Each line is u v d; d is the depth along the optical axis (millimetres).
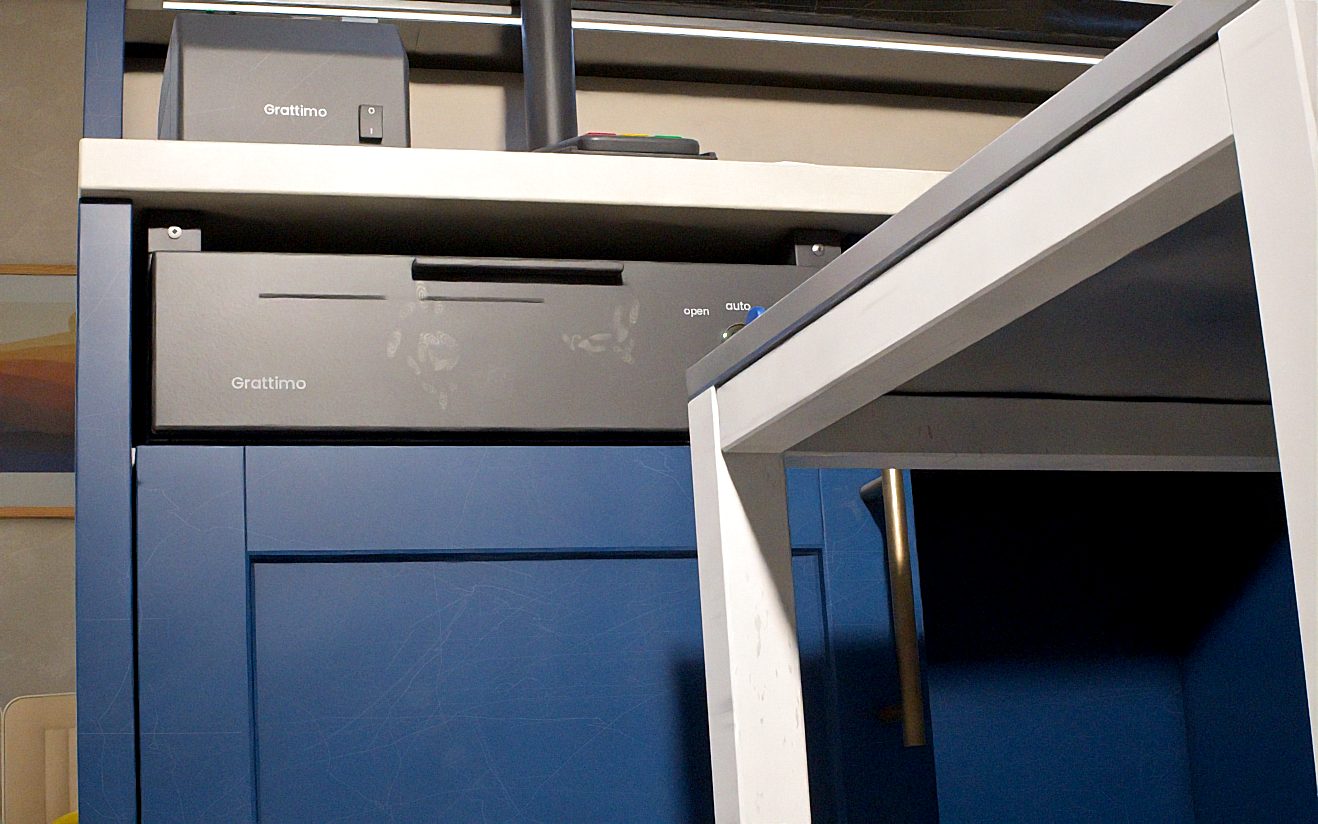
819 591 1116
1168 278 788
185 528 1022
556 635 1070
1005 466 984
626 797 1059
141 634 1003
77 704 986
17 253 4685
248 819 996
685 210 1137
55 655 4492
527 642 1064
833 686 1100
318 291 1072
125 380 1031
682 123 1732
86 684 990
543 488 1080
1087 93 608
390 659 1042
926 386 946
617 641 1078
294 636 1031
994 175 665
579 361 1103
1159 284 796
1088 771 1693
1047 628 1714
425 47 1635
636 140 1206
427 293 1088
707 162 1140
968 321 711
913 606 1077
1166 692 1731
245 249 1155
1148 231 617
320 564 1044
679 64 1704
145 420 1072
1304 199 505
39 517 4537
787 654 897
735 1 1600
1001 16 1668
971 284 683
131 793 983
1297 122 507
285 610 1033
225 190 1059
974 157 678
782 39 1642
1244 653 1638
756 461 914
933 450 948
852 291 781
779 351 845
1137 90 587
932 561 1699
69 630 4514
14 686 4449
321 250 1166
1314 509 499
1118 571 1746
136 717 1488
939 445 950
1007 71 1757
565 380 1098
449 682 1048
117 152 1047
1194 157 556
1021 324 845
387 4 1538
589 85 1716
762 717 886
